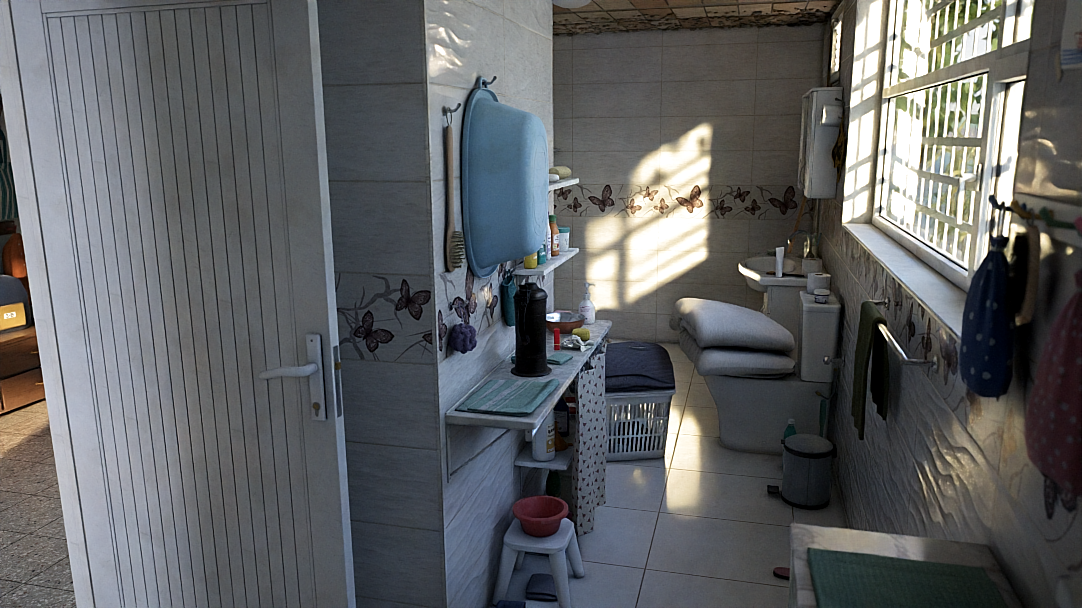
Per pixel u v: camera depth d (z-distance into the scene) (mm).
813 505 3385
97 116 2054
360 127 2067
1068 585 886
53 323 2291
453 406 2277
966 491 1617
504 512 2846
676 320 4254
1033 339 1283
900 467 2276
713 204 5840
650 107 5813
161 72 1971
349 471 2295
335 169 2110
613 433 3859
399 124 2038
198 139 1979
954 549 1439
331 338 1986
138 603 2373
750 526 3248
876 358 2463
